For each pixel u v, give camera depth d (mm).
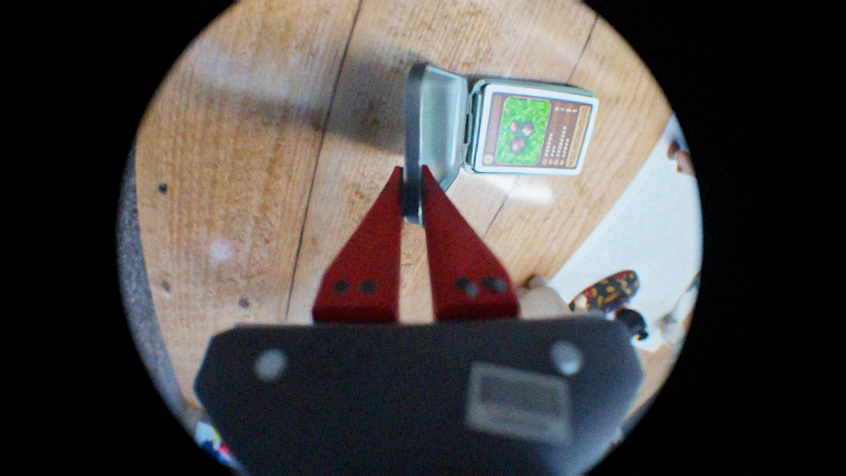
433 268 77
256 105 180
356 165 212
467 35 171
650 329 402
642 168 237
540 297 267
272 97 179
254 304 277
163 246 228
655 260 310
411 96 96
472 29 169
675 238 295
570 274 302
